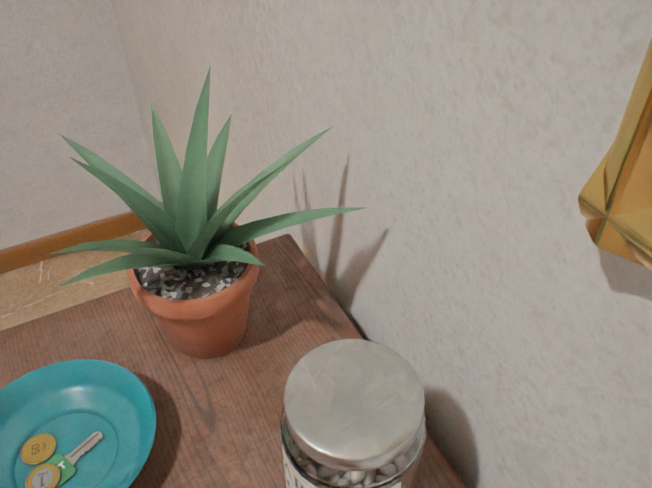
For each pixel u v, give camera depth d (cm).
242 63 65.2
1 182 157.3
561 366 31.8
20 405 46.5
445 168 35.8
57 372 47.5
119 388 47.3
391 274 47.6
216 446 45.6
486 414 40.9
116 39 148.5
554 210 28.5
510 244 32.4
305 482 34.6
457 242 37.2
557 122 26.5
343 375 35.3
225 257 43.7
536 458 36.9
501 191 31.7
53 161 160.1
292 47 51.1
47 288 167.5
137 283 45.7
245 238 46.1
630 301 26.0
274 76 57.4
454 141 34.1
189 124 103.4
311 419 33.2
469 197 34.5
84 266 173.4
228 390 49.1
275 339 52.8
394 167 41.5
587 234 27.0
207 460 44.8
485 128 31.2
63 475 43.3
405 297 46.6
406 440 32.5
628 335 26.8
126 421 45.9
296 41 49.9
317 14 44.7
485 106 30.6
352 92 43.6
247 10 58.3
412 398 34.1
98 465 44.0
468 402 42.7
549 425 34.5
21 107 148.1
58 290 166.9
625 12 21.8
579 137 25.7
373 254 49.6
